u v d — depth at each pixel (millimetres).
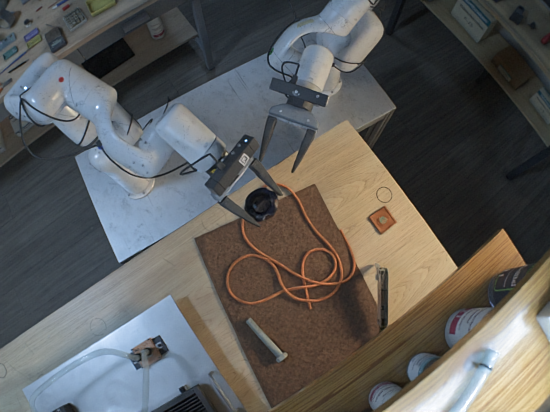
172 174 1295
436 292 672
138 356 919
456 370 359
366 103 1360
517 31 1413
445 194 2067
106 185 1288
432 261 1082
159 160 739
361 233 1107
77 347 1022
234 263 1077
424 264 1080
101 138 722
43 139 2185
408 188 2078
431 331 653
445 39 2354
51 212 2060
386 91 2239
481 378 355
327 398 626
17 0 1522
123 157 724
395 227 1110
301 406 623
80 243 2012
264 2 2429
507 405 345
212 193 783
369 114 1348
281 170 1159
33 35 1437
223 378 954
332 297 1057
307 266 1080
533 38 1406
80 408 924
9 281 1952
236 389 995
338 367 640
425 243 1096
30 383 987
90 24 1449
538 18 1442
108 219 1256
